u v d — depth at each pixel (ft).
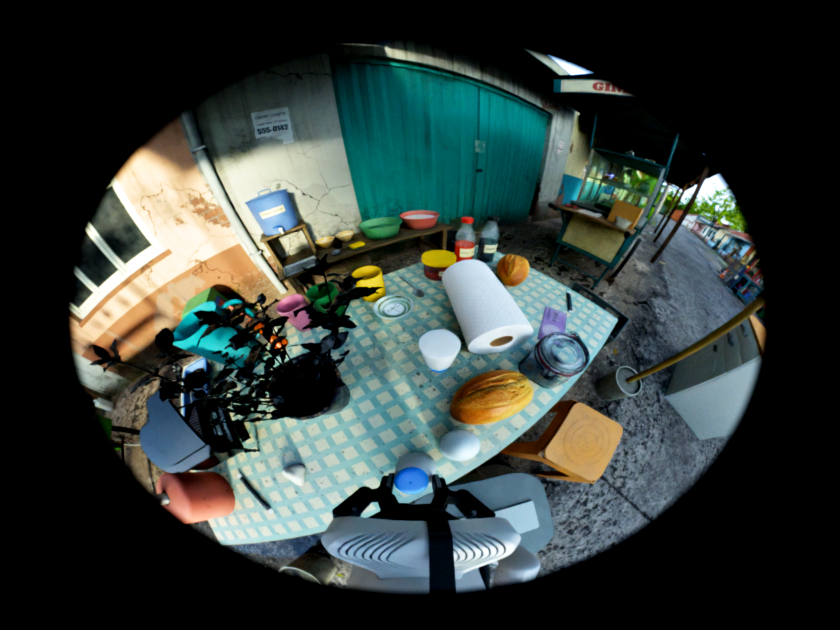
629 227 2.694
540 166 6.593
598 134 5.171
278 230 3.190
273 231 3.162
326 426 0.939
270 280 4.718
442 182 5.385
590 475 1.012
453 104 2.949
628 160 2.003
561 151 5.910
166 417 0.393
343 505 0.310
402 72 1.630
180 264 2.728
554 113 3.686
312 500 0.580
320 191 3.714
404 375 1.186
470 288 1.208
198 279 3.283
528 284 1.786
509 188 7.023
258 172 2.524
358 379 1.172
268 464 0.711
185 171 1.466
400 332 1.437
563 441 1.379
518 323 0.954
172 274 2.699
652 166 1.577
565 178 7.859
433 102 2.764
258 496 0.522
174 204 1.793
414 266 2.077
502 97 2.912
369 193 4.604
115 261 1.394
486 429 0.902
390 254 6.753
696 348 1.125
